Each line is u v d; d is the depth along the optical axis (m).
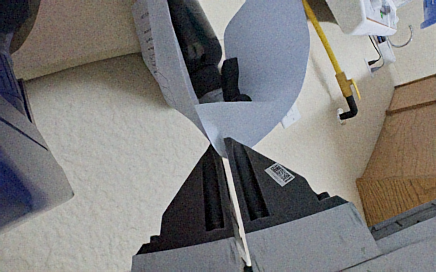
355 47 0.815
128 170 0.208
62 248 0.156
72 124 0.184
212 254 0.062
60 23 0.172
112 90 0.214
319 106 0.466
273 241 0.060
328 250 0.054
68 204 0.168
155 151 0.229
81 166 0.182
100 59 0.207
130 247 0.191
